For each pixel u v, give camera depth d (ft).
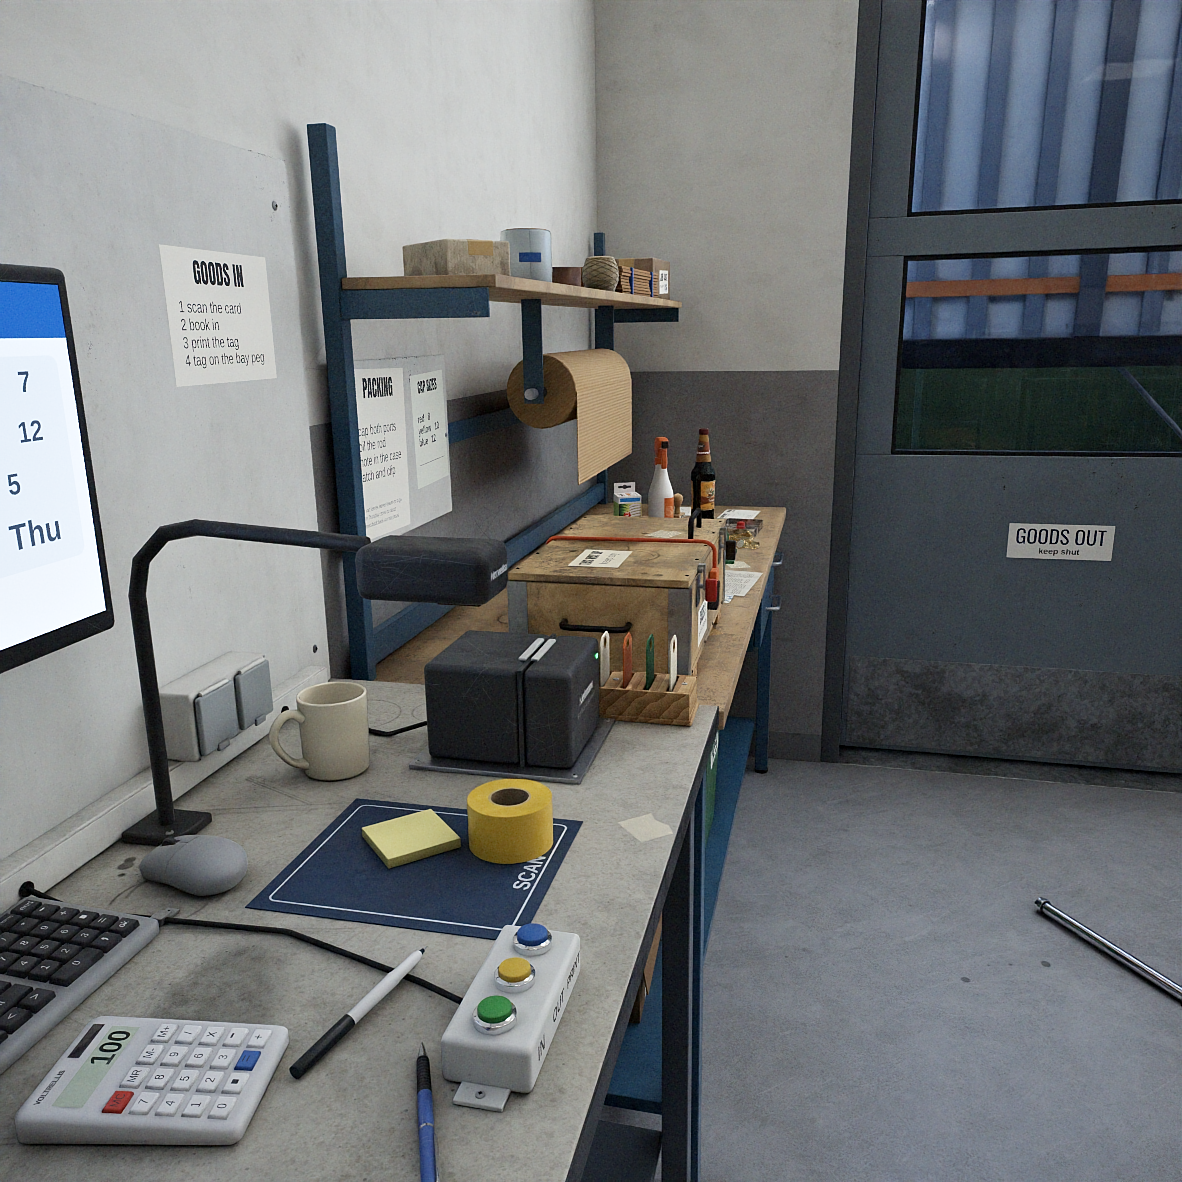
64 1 3.249
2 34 3.022
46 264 3.075
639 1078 5.647
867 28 9.224
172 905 3.003
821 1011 7.070
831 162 9.557
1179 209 9.366
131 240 3.430
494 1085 2.245
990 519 10.423
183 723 3.611
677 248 10.077
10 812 3.036
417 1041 2.412
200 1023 2.410
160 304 3.586
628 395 8.292
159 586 3.646
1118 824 9.645
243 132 4.211
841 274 9.778
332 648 5.153
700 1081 5.436
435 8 6.066
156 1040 2.343
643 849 3.274
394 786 3.755
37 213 3.035
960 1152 5.879
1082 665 10.572
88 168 3.228
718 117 9.692
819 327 9.946
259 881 3.123
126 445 3.446
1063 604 10.464
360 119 5.201
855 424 10.101
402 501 5.714
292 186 4.594
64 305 2.735
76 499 2.801
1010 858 9.051
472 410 6.969
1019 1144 5.935
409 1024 2.470
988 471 10.312
